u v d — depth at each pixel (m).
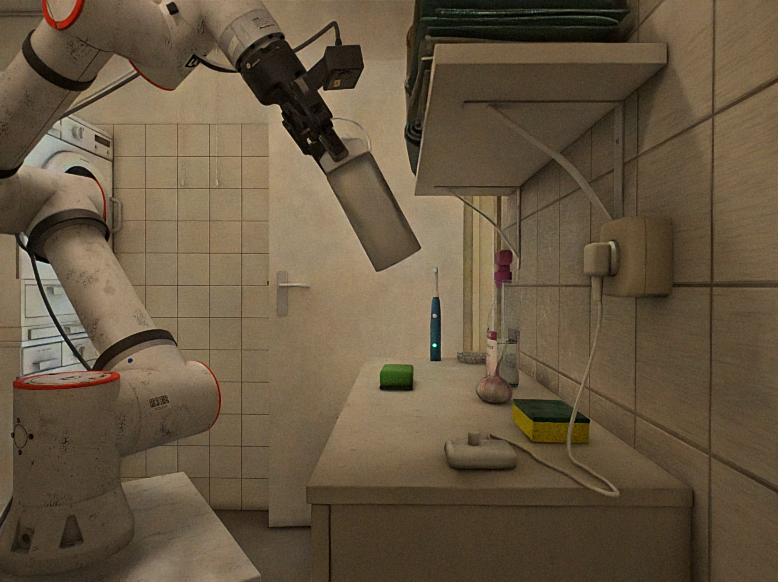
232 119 2.476
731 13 0.443
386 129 2.312
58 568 0.608
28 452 0.619
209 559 0.640
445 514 0.504
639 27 0.614
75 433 0.629
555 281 0.941
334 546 0.505
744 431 0.425
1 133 0.702
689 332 0.506
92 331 0.804
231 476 2.485
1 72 1.969
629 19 0.640
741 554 0.428
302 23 2.467
